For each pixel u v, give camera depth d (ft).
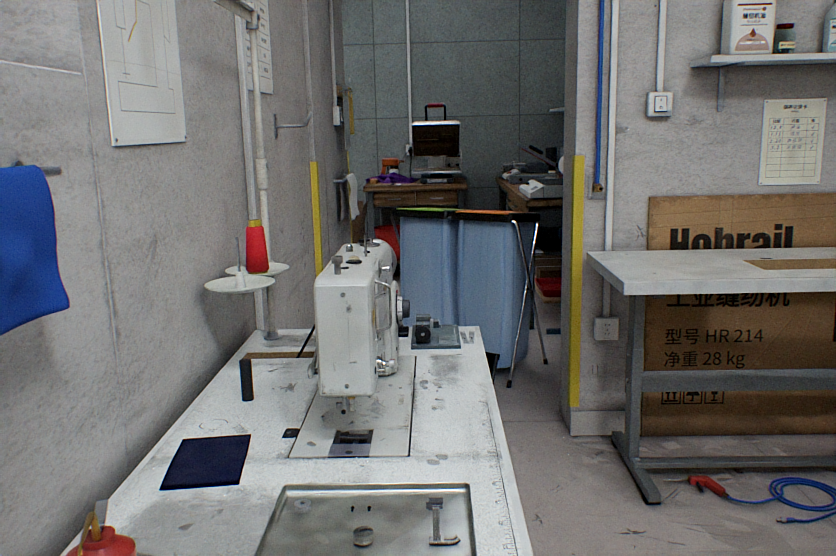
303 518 2.952
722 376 8.575
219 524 2.940
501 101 20.074
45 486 2.790
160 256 4.007
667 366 9.306
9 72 2.605
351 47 19.869
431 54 19.862
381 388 4.409
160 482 3.307
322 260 9.294
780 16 8.505
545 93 20.006
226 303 5.256
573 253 9.109
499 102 20.081
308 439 3.708
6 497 2.537
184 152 4.428
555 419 10.113
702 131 8.788
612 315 9.273
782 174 8.857
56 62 3.167
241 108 5.756
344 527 2.878
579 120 8.792
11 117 2.612
